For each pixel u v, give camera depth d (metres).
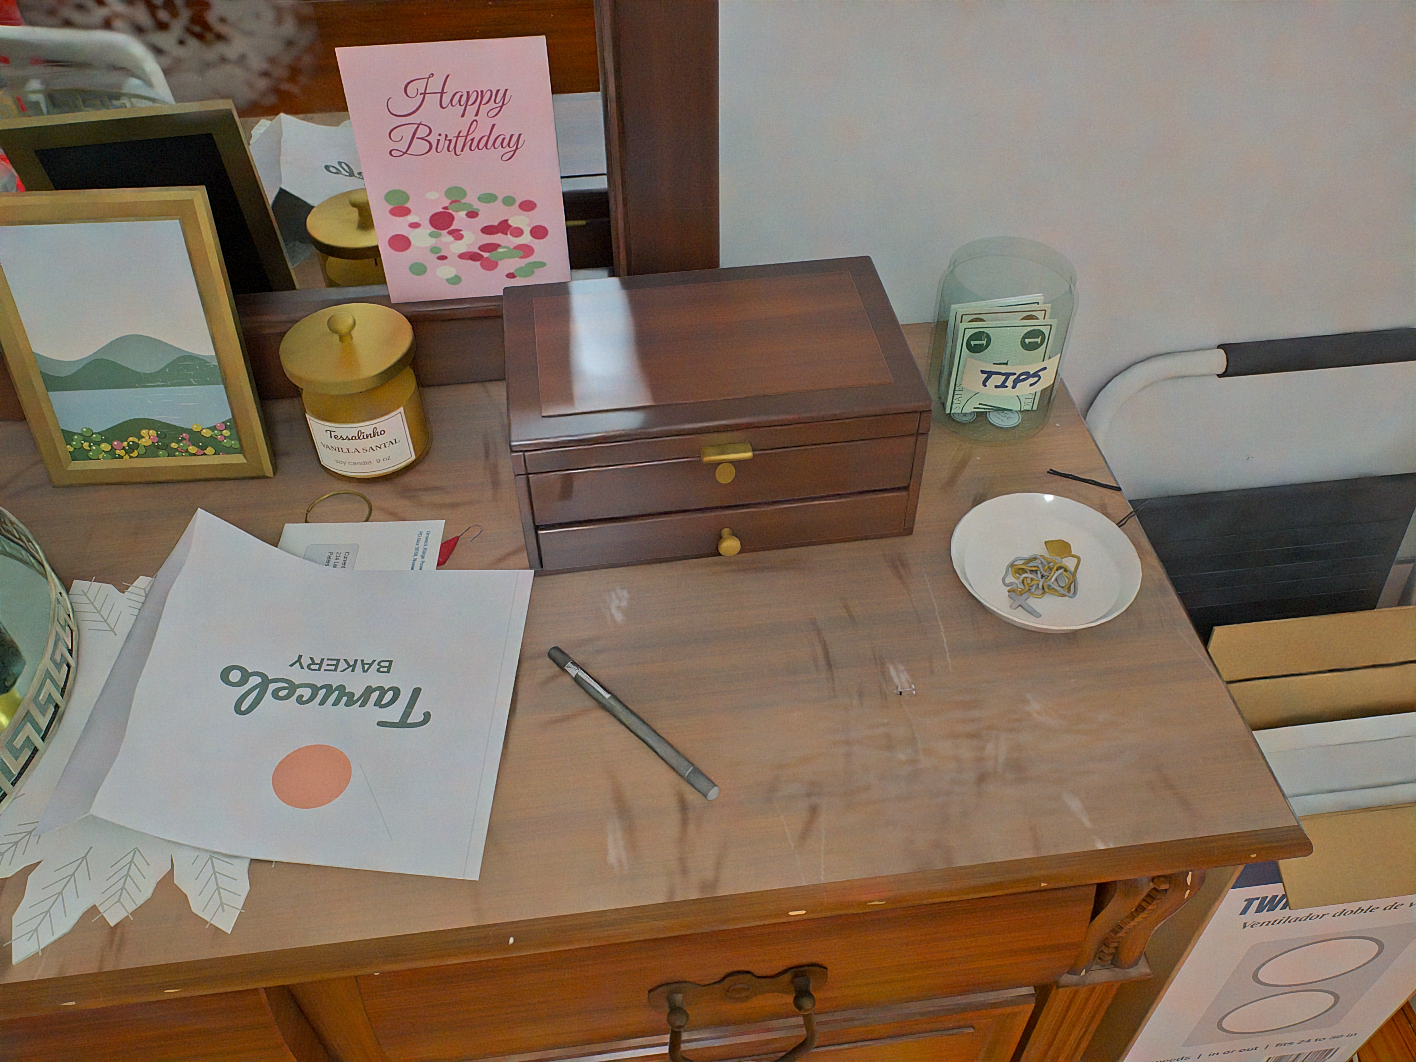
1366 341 1.036
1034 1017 0.866
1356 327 1.046
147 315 0.757
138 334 0.763
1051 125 0.869
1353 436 1.144
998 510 0.776
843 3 0.787
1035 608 0.733
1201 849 0.627
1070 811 0.637
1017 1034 0.866
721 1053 0.829
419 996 0.681
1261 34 0.840
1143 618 0.732
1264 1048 1.356
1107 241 0.948
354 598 0.736
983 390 0.806
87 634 0.725
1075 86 0.850
